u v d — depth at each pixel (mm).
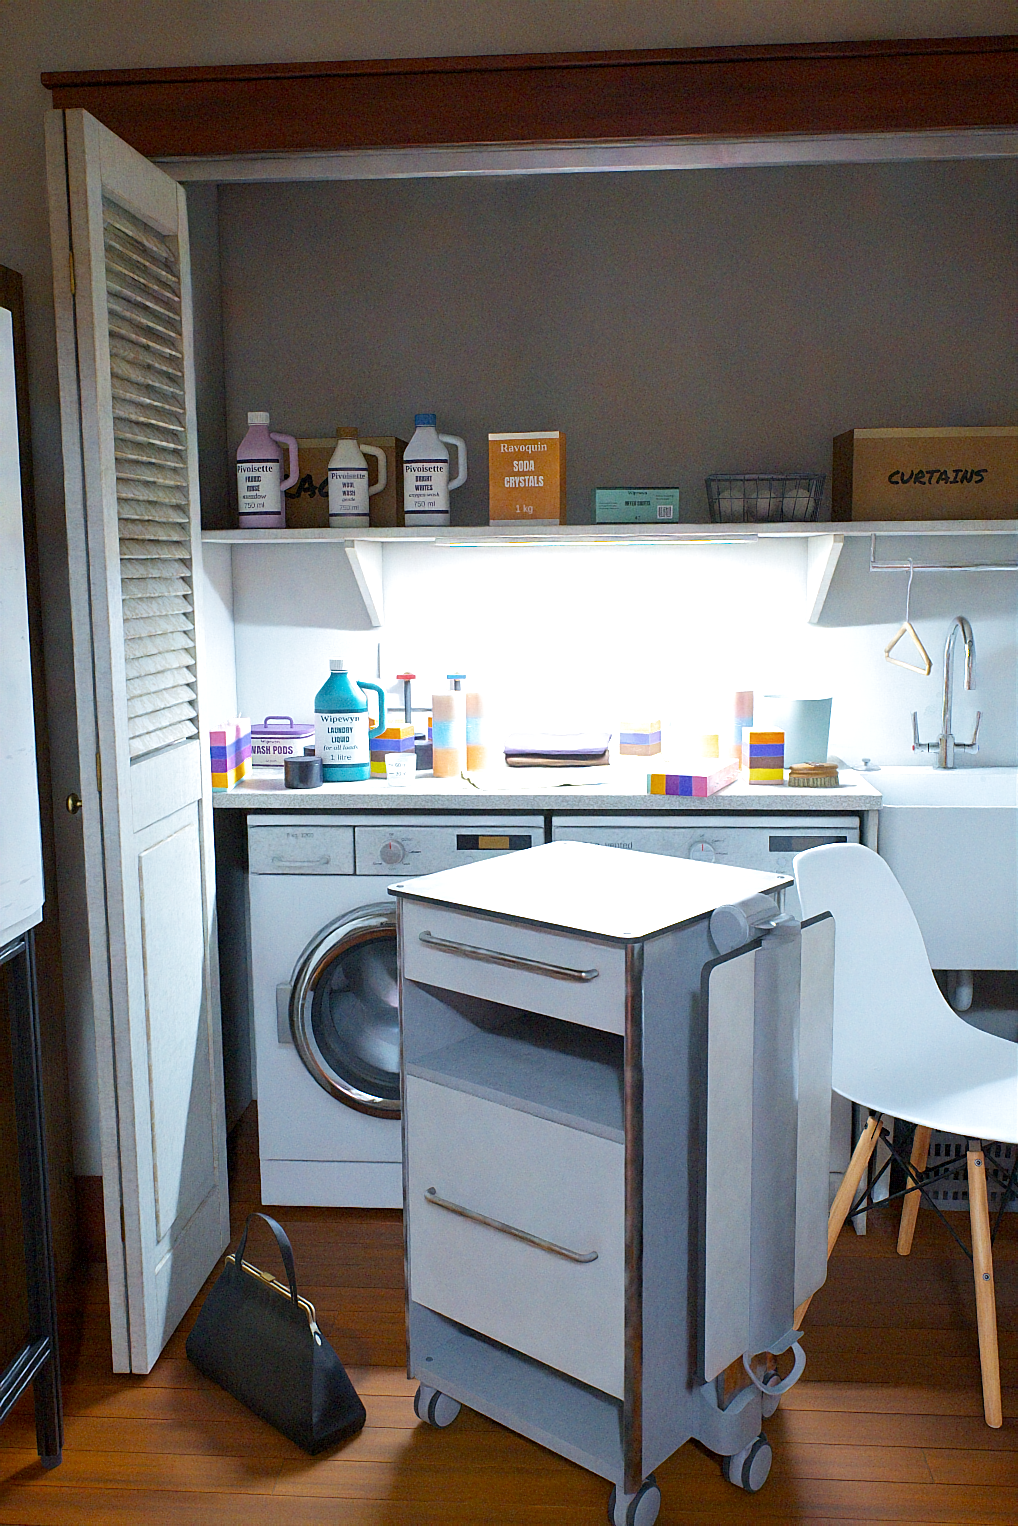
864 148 2320
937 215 3061
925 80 2264
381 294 3175
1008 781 3106
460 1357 2148
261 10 2345
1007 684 3196
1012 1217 2822
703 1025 1731
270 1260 2681
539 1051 2103
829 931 1964
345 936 2727
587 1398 2040
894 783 3125
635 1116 1795
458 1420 2176
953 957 2766
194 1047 2515
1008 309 3078
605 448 3187
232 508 3271
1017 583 3162
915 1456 2077
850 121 2282
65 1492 2017
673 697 3258
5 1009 2350
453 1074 2013
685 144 2338
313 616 3294
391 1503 1986
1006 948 2754
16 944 1938
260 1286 2227
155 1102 2319
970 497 2909
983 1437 2120
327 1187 2859
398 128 2337
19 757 1886
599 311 3145
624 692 3265
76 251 2031
